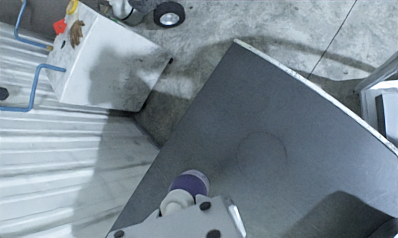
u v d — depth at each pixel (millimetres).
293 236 200
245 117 238
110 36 1003
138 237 84
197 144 268
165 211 133
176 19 1452
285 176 211
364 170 169
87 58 984
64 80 991
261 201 222
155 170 300
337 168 184
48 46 1101
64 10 1377
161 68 1479
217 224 76
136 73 1329
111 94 1280
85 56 967
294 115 210
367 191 165
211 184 255
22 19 1185
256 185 227
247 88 238
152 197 302
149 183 306
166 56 1433
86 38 909
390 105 656
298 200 202
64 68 984
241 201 234
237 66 245
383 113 680
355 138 176
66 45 1023
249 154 233
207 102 263
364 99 800
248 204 230
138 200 316
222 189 247
